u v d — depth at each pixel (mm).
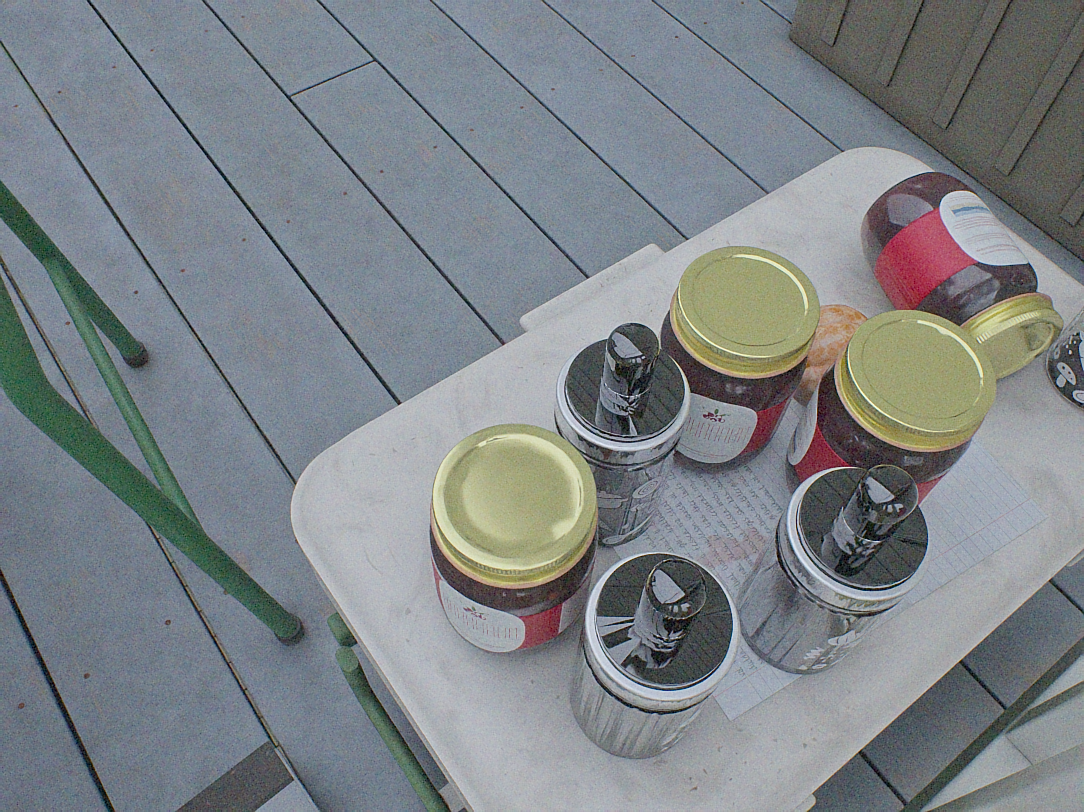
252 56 1377
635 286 642
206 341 1092
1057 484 570
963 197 586
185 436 1024
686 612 357
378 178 1242
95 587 929
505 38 1407
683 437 524
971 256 561
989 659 921
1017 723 715
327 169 1248
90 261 1150
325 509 549
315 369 1077
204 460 1009
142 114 1293
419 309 1128
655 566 367
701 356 470
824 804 844
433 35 1405
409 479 557
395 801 833
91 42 1371
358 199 1221
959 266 562
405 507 547
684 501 554
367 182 1238
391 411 590
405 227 1199
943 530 550
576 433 446
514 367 602
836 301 641
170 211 1199
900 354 458
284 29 1401
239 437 1026
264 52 1371
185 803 826
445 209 1217
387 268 1160
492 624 438
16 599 920
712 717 489
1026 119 1164
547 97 1339
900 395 445
